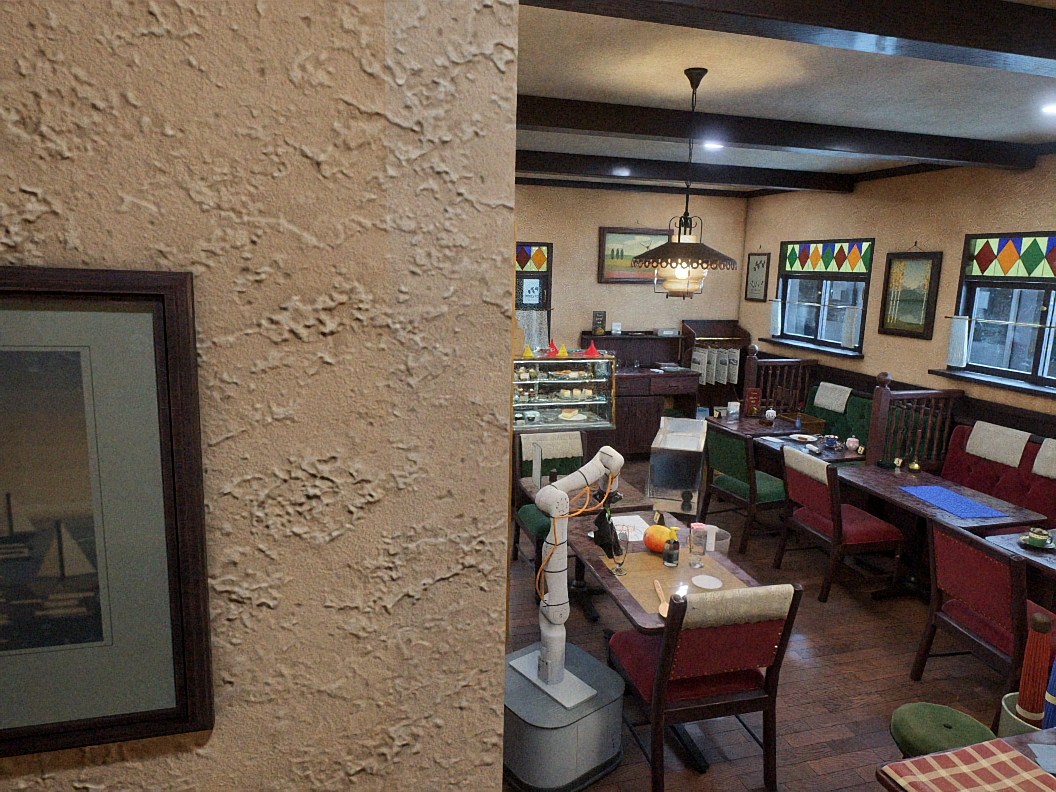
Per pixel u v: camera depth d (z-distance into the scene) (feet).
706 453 15.804
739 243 22.905
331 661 2.266
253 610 2.163
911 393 14.526
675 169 16.606
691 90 9.918
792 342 20.377
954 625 9.819
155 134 1.850
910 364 16.417
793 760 8.616
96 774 2.124
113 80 1.801
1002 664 9.015
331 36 1.922
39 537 1.916
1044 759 6.038
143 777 2.166
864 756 8.723
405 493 2.228
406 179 2.048
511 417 2.810
